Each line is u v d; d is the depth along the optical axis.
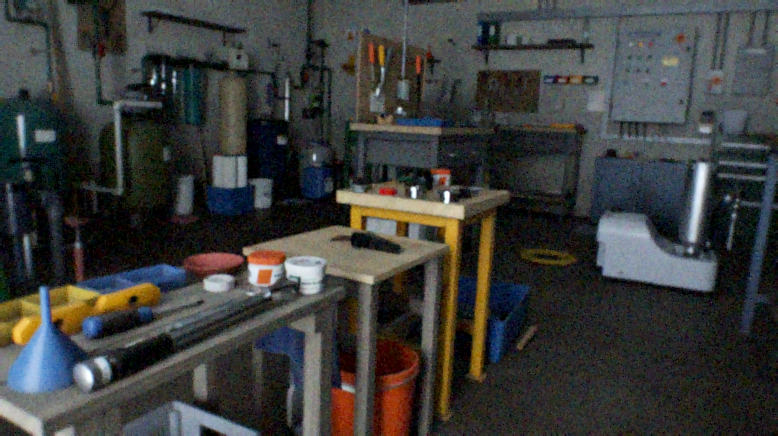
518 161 5.642
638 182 4.737
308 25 6.088
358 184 1.646
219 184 4.737
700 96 4.754
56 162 3.469
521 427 1.612
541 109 5.452
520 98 5.522
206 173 5.297
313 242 1.417
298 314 0.936
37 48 3.792
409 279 3.057
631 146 5.090
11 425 1.496
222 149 5.106
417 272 3.203
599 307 2.715
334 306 1.115
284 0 5.935
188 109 4.830
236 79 5.003
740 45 4.461
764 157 4.211
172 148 4.912
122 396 0.648
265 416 1.414
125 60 4.396
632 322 2.522
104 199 4.026
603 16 5.005
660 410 1.736
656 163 4.645
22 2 3.485
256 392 1.397
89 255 3.253
